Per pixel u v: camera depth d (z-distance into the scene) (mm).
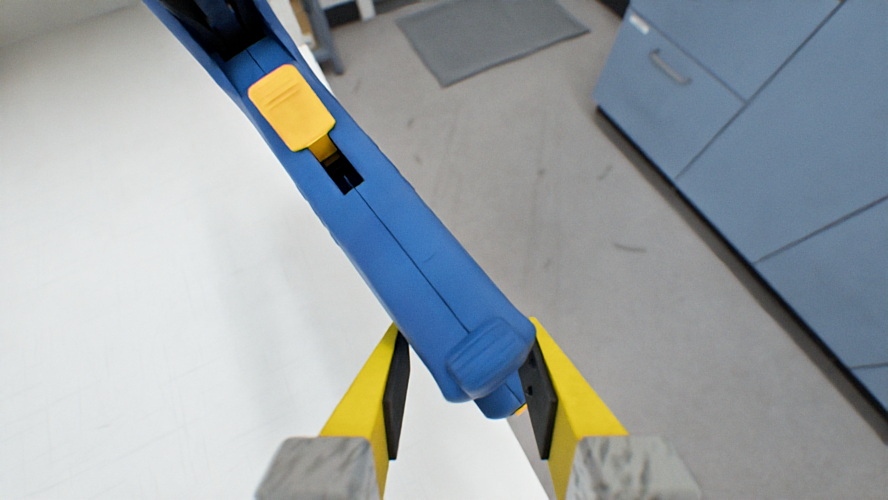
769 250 996
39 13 315
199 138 266
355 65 1619
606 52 1628
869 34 641
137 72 299
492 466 173
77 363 197
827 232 845
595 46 1647
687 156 1104
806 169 829
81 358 198
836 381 1016
